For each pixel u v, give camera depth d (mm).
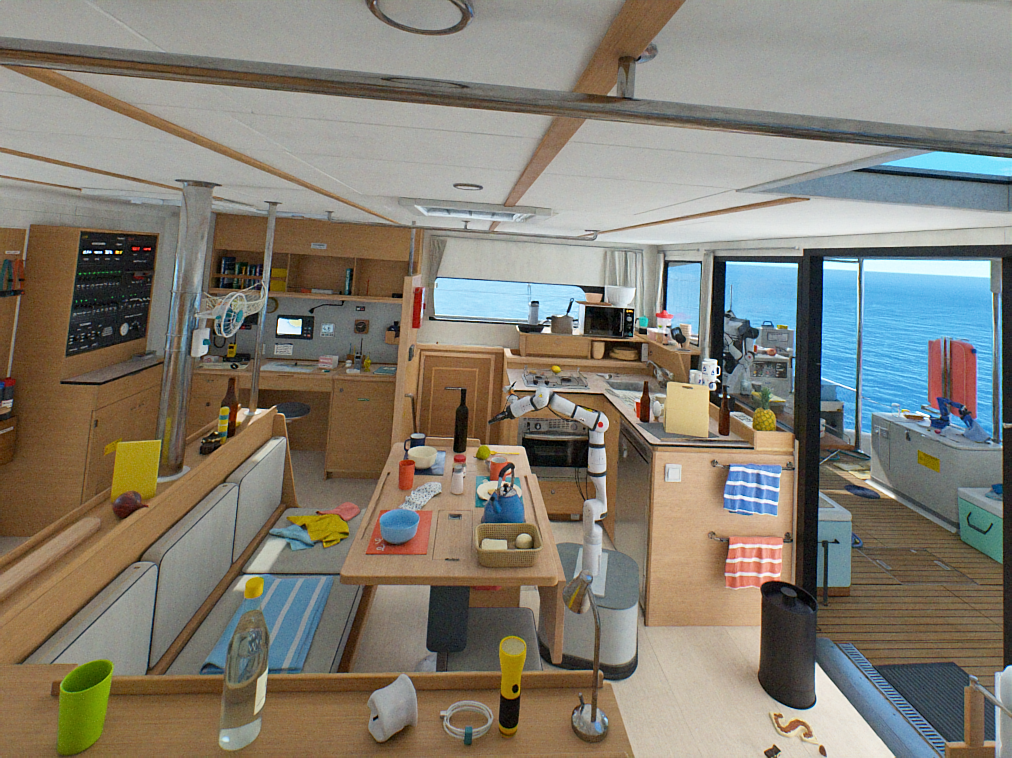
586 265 4847
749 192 1305
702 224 2376
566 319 4370
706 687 2216
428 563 1722
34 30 552
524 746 931
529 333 4263
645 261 4907
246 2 455
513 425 3522
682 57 512
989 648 2570
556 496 3519
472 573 1684
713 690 2203
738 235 2933
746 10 412
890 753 1962
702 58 512
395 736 934
